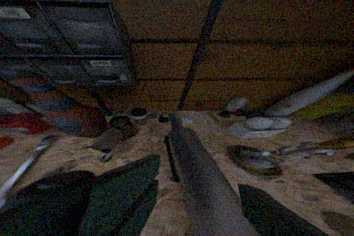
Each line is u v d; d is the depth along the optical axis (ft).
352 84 1.286
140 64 0.944
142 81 1.117
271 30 0.757
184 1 0.612
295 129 1.145
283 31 0.765
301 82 1.221
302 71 1.085
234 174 0.680
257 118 0.842
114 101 1.397
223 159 0.786
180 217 0.490
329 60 0.987
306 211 0.511
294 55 0.929
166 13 0.654
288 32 0.772
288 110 1.294
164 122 1.227
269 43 0.850
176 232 0.447
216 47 0.843
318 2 0.639
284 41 0.829
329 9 0.669
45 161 0.765
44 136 1.023
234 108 1.123
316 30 0.768
